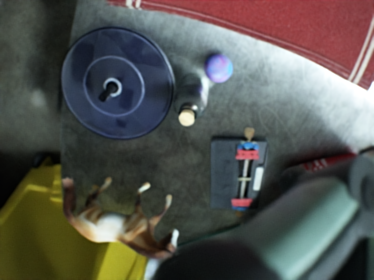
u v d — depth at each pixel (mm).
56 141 1576
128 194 482
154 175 447
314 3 254
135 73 300
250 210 477
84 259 940
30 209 1173
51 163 1635
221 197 447
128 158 431
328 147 381
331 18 261
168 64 290
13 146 1652
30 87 1357
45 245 983
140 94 315
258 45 307
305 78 323
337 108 341
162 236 550
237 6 272
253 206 457
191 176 440
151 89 310
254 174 410
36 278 825
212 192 441
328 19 262
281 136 380
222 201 453
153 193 473
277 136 380
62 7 1074
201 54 322
